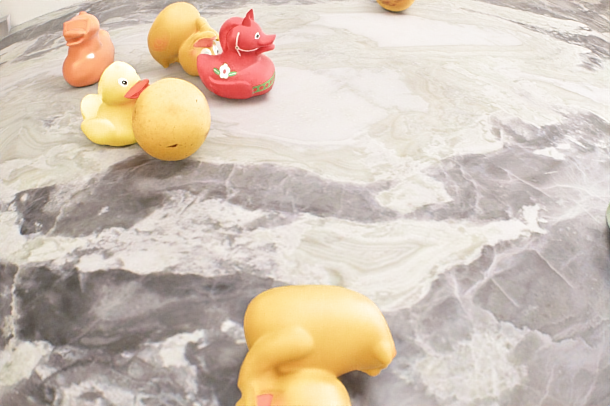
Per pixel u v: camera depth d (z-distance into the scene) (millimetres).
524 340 315
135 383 276
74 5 784
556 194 437
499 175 452
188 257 356
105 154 441
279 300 254
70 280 329
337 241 377
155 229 374
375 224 393
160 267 346
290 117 501
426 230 391
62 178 412
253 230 380
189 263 351
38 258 341
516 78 618
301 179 429
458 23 754
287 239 375
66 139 457
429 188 430
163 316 316
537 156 482
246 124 487
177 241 366
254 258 359
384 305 335
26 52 630
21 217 372
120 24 689
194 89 406
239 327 315
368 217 399
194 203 398
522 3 918
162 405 267
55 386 263
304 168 440
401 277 354
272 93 535
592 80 658
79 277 332
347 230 386
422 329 321
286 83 554
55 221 372
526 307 337
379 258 367
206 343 303
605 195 443
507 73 626
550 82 624
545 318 329
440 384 290
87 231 367
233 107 510
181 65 542
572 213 418
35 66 589
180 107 390
